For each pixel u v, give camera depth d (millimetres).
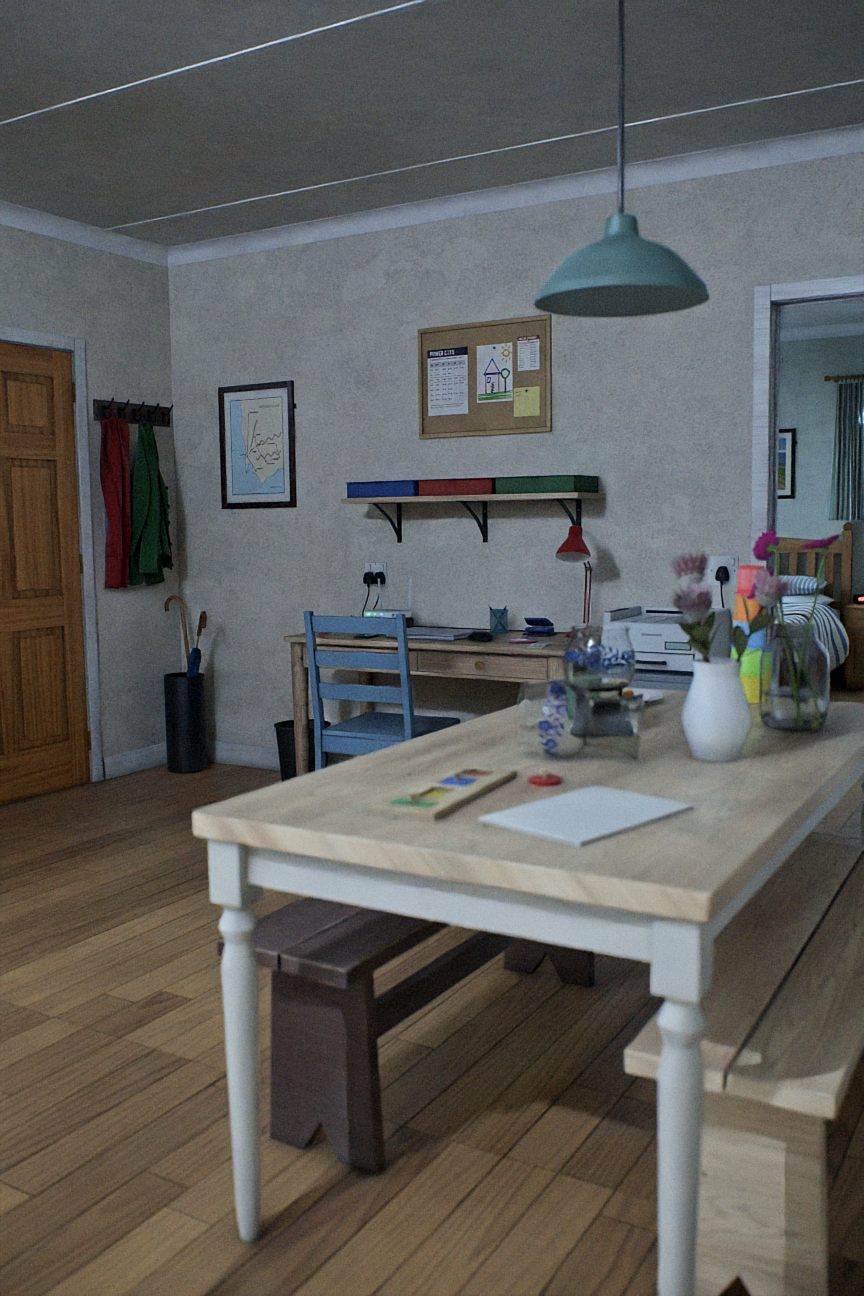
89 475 5288
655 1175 2103
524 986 2977
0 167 4281
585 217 4544
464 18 3068
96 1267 1856
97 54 3263
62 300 5119
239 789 5234
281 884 1808
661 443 4478
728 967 1950
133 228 5214
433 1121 2308
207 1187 2083
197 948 3273
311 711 5500
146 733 5703
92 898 3722
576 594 4729
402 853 1634
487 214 4762
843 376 8071
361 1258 1875
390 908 1703
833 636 7456
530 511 4799
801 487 8386
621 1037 2674
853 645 7951
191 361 5669
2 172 4343
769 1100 1551
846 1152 2166
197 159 4237
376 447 5160
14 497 4950
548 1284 1803
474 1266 1851
